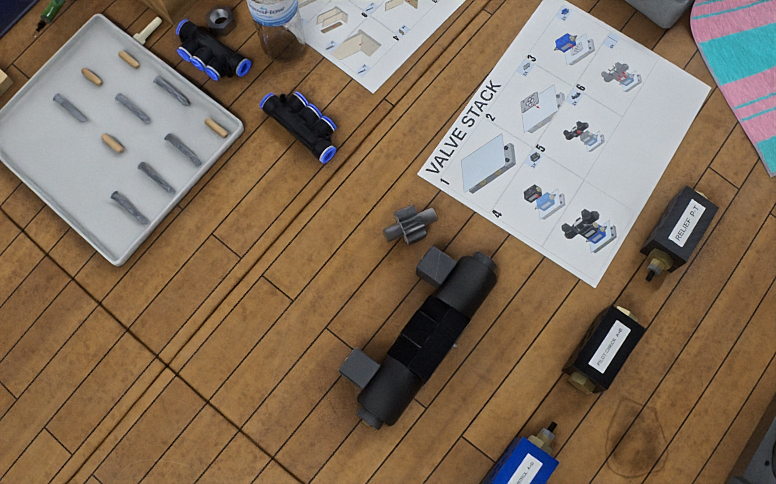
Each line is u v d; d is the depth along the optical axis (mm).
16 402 704
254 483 682
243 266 742
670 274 734
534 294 730
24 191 768
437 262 703
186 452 691
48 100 795
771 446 655
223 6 809
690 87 793
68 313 730
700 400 698
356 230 751
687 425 692
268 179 767
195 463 688
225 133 771
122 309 730
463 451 689
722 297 727
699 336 716
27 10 830
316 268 740
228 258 744
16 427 697
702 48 806
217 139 778
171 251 747
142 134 781
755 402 696
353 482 682
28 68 810
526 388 705
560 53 805
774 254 739
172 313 729
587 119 782
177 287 736
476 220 752
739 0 823
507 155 771
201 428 697
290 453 690
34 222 757
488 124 781
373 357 715
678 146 774
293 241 748
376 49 808
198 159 764
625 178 763
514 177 764
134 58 807
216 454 690
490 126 781
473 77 798
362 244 747
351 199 760
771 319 719
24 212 761
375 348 717
